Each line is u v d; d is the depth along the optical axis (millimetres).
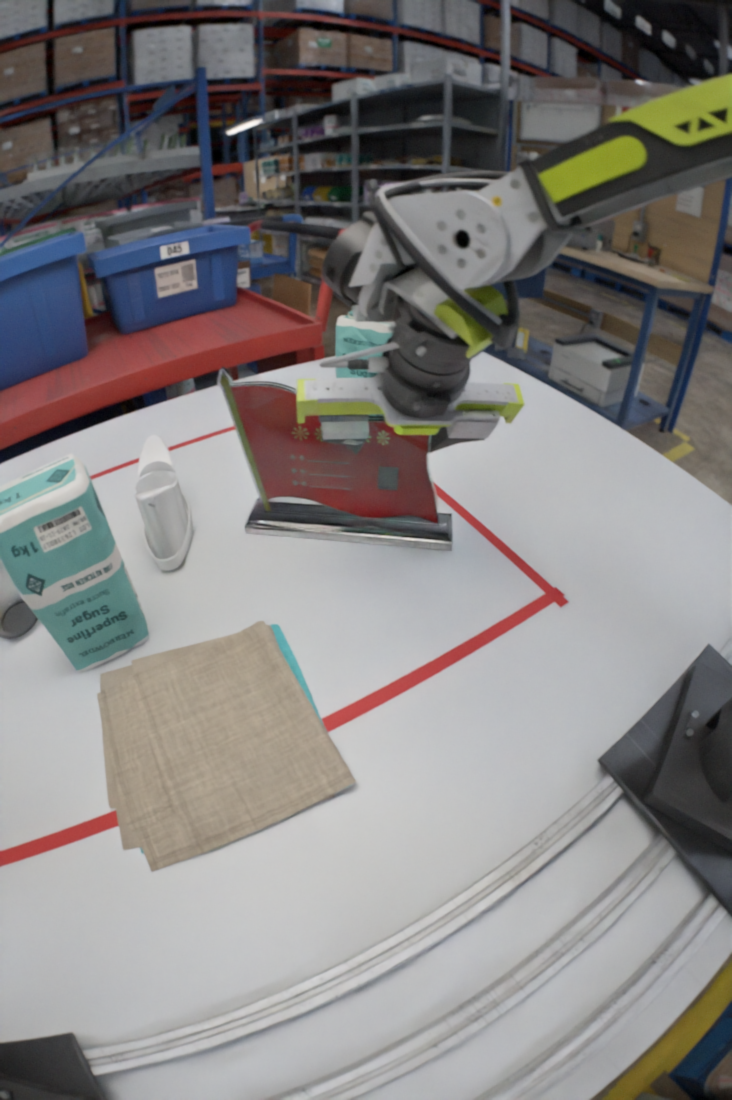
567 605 455
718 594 457
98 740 352
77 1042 159
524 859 269
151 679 384
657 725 325
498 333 260
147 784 320
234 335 988
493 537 527
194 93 5793
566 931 228
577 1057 158
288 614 453
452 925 240
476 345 264
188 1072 170
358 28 5996
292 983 226
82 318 908
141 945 236
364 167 2968
